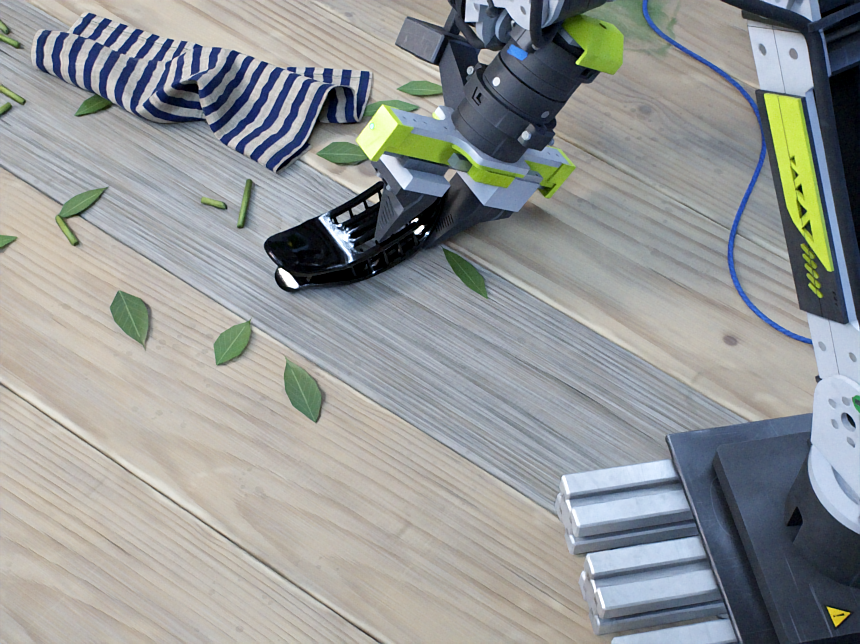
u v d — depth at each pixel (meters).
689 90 1.306
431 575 1.040
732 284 1.192
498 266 1.190
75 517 1.051
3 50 1.294
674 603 1.002
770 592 0.976
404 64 1.307
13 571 1.026
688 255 1.206
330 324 1.152
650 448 1.104
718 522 1.020
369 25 1.332
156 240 1.188
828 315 0.885
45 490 1.062
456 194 1.174
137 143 1.243
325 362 1.132
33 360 1.121
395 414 1.115
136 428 1.093
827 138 0.803
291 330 1.147
